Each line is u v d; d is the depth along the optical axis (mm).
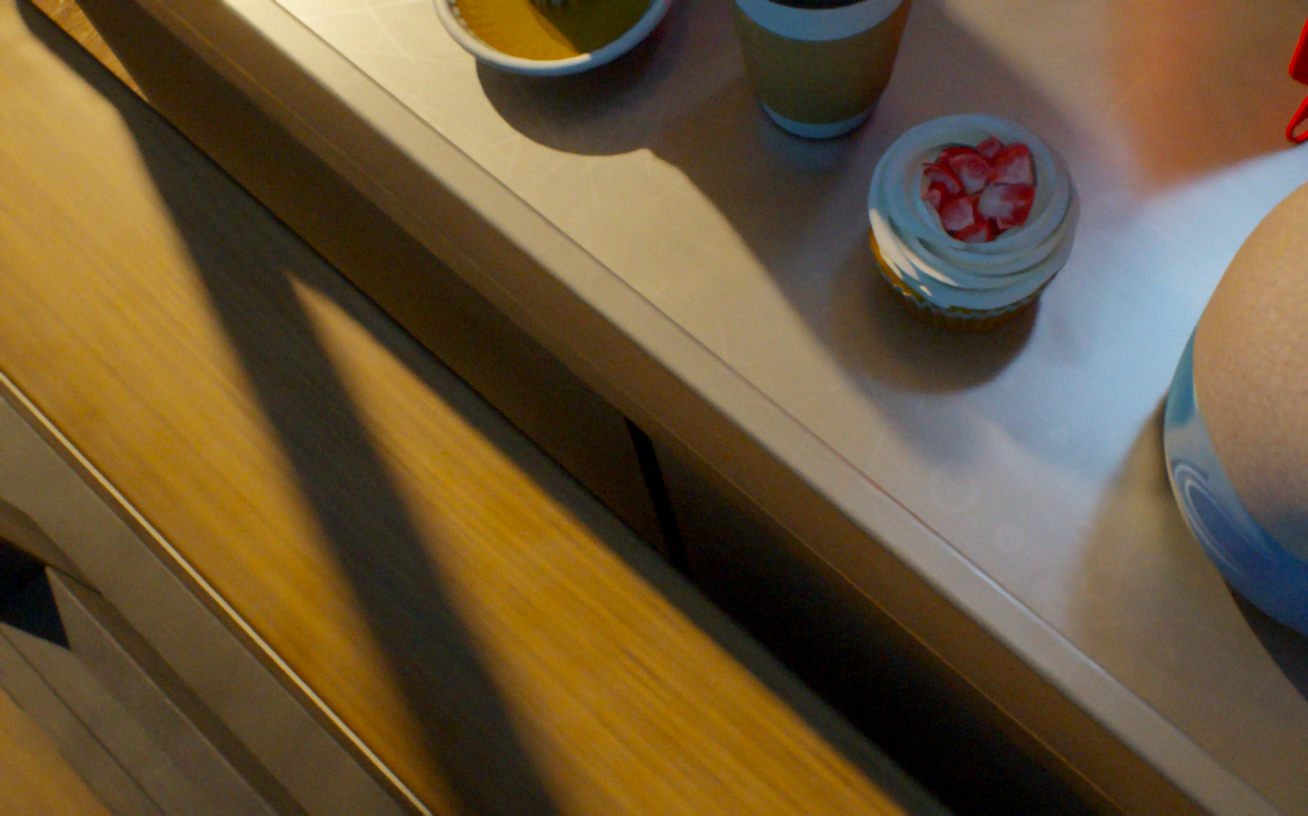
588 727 523
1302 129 522
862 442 498
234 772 443
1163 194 519
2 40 661
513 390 711
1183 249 510
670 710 522
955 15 554
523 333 590
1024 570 477
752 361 513
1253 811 387
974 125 487
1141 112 531
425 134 490
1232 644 461
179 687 479
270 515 565
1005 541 481
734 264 527
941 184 477
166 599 516
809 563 507
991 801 614
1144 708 399
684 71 559
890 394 503
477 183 481
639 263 532
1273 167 518
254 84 584
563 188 546
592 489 765
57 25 663
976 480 489
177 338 597
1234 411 393
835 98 506
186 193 622
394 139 491
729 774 512
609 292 462
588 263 466
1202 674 459
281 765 490
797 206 533
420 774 523
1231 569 438
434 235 550
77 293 610
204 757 445
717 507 570
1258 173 518
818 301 518
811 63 483
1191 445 429
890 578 442
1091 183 523
